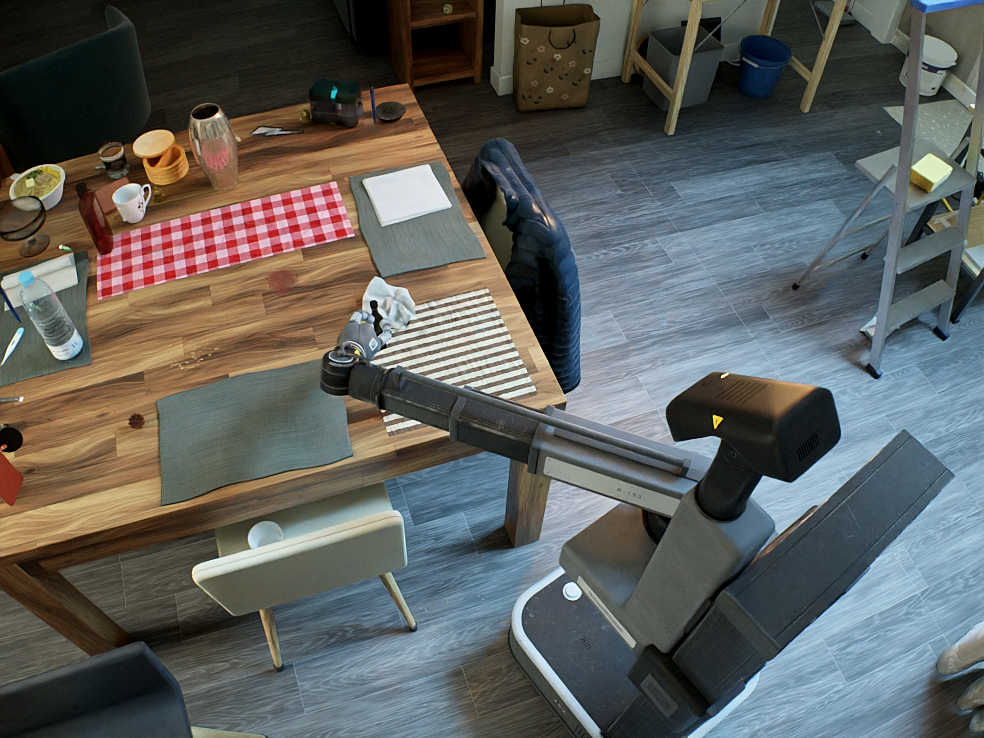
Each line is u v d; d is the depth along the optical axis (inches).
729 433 30.90
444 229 80.55
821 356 109.41
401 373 53.78
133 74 120.33
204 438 64.59
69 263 76.28
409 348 70.95
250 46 159.03
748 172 134.85
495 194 88.36
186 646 82.40
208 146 78.10
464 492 95.36
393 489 95.41
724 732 77.81
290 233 80.01
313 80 150.31
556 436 52.15
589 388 105.26
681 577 41.49
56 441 64.01
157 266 76.97
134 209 78.89
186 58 156.54
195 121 76.46
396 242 79.28
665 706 50.01
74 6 174.93
